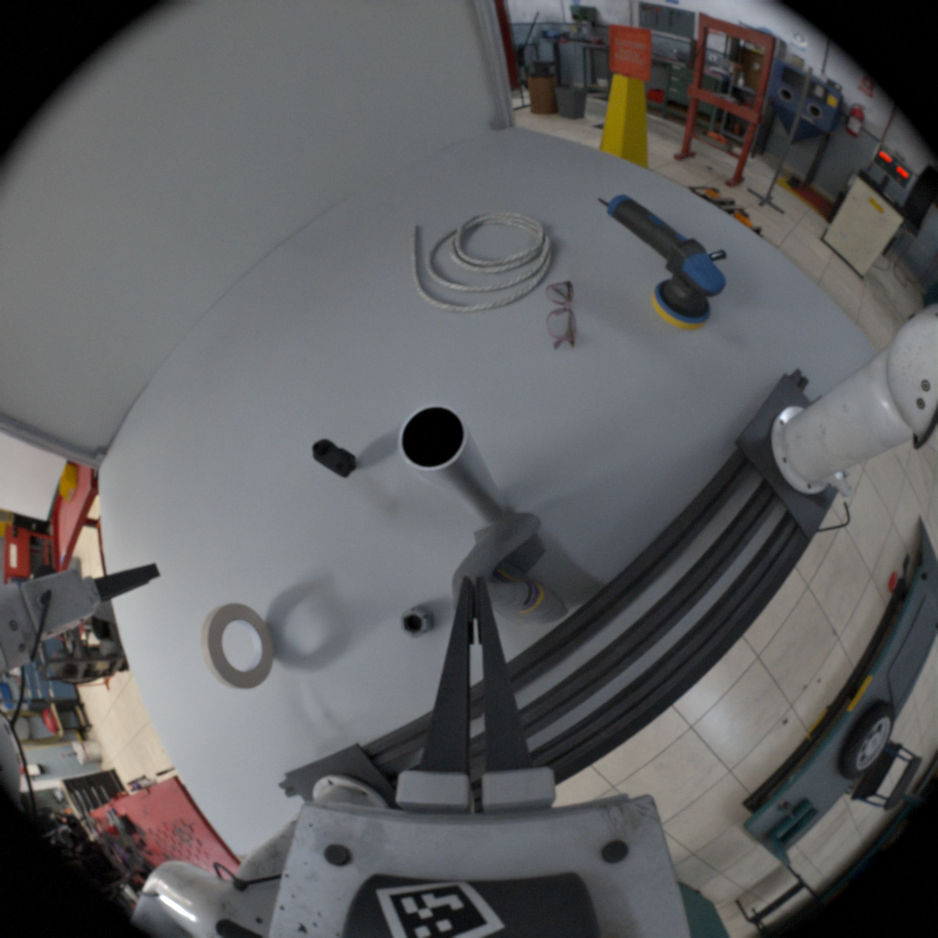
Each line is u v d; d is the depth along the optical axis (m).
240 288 0.706
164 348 0.691
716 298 0.433
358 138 0.587
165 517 0.541
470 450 0.187
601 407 0.423
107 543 0.589
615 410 0.418
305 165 0.575
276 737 0.376
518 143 0.680
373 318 0.546
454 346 0.493
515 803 0.059
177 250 0.523
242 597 0.452
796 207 1.454
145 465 0.608
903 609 0.575
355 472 0.467
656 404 0.409
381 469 0.460
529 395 0.447
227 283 0.706
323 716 0.377
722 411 0.386
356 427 0.488
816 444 0.251
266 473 0.503
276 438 0.517
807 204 1.445
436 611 0.394
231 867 0.462
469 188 0.627
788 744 0.717
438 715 0.091
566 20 1.569
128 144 0.208
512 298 0.489
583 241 0.513
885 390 0.139
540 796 0.060
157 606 0.489
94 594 0.168
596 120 2.188
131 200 0.326
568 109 2.126
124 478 0.627
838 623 0.821
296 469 0.491
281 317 0.611
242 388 0.576
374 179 0.728
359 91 0.458
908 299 0.970
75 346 0.440
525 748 0.078
